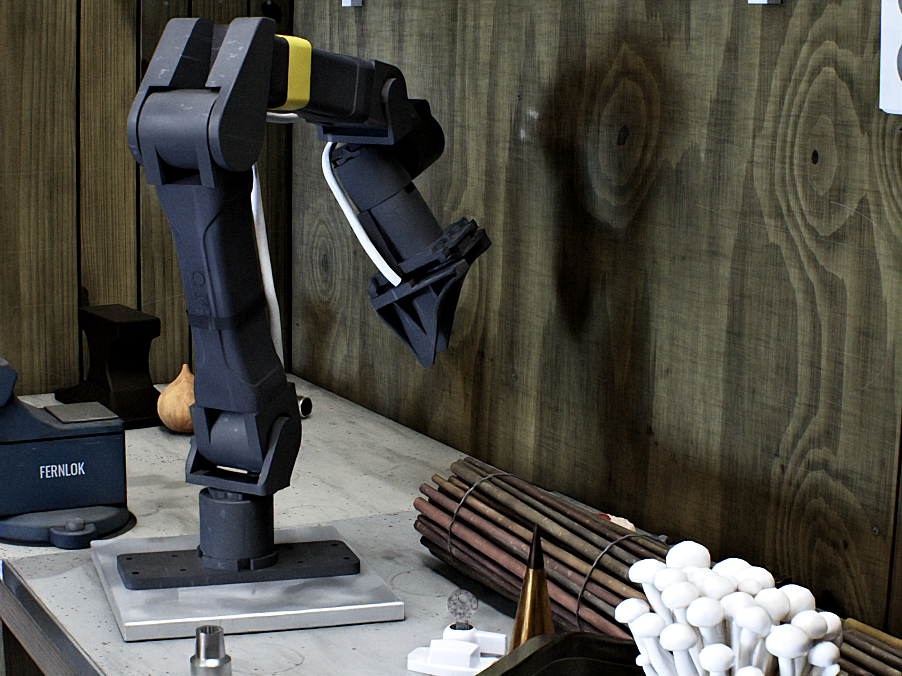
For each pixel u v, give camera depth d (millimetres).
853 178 1327
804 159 1379
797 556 1421
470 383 1914
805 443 1403
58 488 1577
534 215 1767
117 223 2220
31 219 2162
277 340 1415
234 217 1336
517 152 1788
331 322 2237
